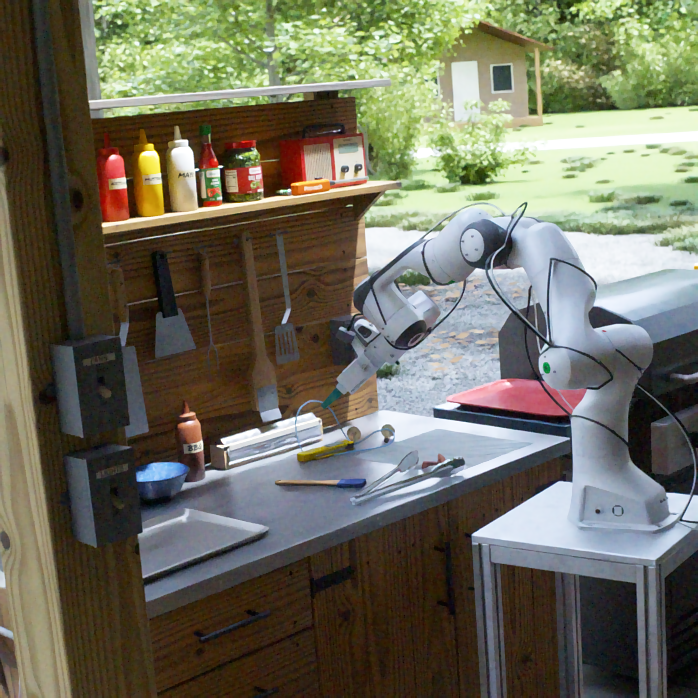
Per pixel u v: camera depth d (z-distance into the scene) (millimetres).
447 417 3676
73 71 1761
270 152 3354
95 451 1808
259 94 3167
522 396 3733
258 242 3352
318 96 3476
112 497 1798
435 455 3225
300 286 3464
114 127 3024
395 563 2906
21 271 1734
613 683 3982
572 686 3085
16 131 1710
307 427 3395
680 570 3766
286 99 25730
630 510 2675
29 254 1740
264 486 3081
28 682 1925
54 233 1764
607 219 14992
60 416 1786
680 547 2615
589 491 2703
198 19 24353
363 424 3577
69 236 1754
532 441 3284
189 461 3146
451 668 3072
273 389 3342
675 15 16008
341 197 3343
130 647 1908
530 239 2752
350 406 3629
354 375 3231
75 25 1757
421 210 17927
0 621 2711
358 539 2820
